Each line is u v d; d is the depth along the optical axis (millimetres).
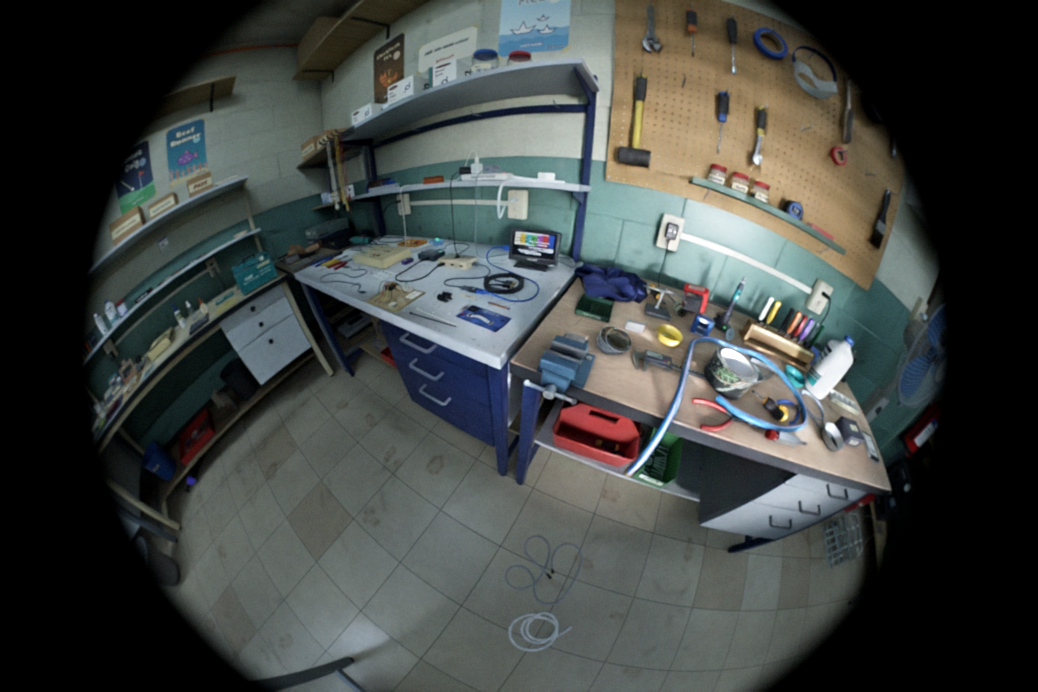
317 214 1345
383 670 259
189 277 599
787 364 437
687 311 629
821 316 447
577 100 530
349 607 443
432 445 1104
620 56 351
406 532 758
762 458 267
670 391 387
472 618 509
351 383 1385
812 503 243
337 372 1453
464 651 394
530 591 604
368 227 1389
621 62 365
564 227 850
